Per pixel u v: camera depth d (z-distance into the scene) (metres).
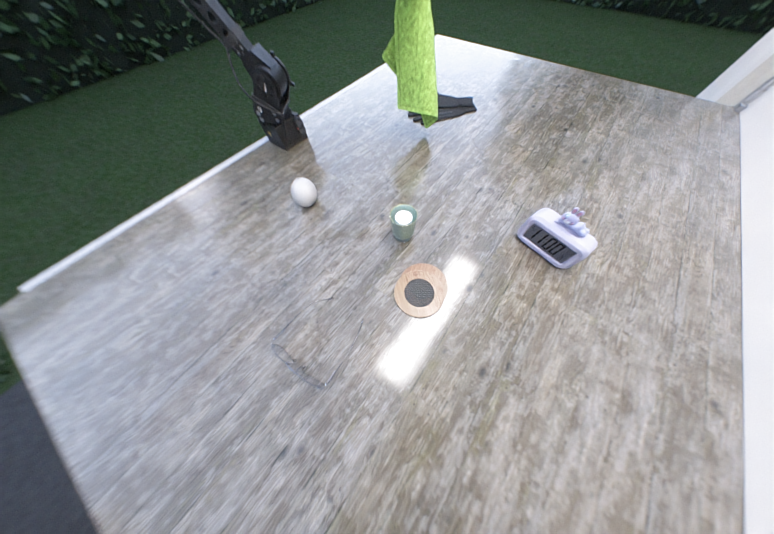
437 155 0.607
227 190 0.554
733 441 0.306
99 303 0.415
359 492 0.287
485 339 0.375
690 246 0.458
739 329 0.378
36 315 0.406
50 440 0.962
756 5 2.836
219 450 0.309
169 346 0.377
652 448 0.304
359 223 0.498
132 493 0.289
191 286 0.429
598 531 0.268
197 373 0.356
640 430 0.314
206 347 0.375
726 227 0.479
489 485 0.288
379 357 0.364
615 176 0.559
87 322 0.398
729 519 0.271
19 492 0.883
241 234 0.488
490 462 0.299
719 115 0.681
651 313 0.393
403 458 0.302
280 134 0.585
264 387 0.345
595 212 0.504
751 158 0.555
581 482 0.289
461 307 0.402
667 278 0.424
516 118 0.687
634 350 0.364
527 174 0.567
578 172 0.568
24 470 0.915
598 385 0.341
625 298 0.406
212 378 0.352
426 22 0.431
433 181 0.559
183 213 0.519
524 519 0.273
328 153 0.618
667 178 0.553
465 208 0.515
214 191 0.552
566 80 0.798
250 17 3.322
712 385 0.339
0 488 0.889
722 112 0.688
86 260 0.461
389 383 0.346
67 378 0.355
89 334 0.388
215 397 0.340
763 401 0.311
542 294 0.412
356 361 0.362
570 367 0.353
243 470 0.299
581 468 0.295
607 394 0.335
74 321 0.399
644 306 0.399
